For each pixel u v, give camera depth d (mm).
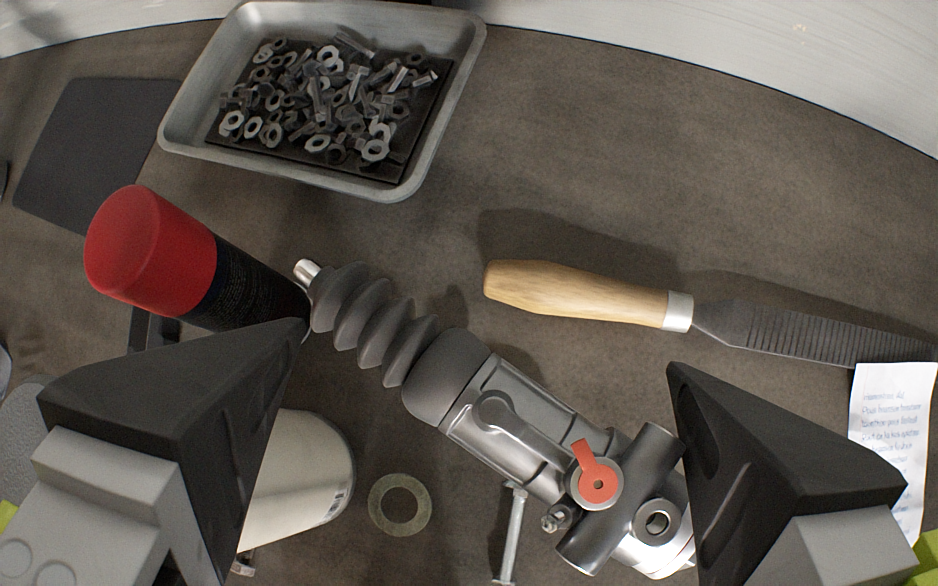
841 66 248
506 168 313
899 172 272
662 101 309
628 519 94
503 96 325
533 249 300
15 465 108
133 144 369
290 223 327
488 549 267
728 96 303
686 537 100
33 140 410
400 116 317
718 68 308
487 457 113
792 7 225
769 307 261
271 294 257
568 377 281
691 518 92
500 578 251
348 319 113
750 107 299
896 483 60
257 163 300
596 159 306
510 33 336
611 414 273
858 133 283
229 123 344
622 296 264
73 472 52
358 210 321
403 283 306
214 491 70
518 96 323
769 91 300
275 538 213
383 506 280
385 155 309
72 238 362
